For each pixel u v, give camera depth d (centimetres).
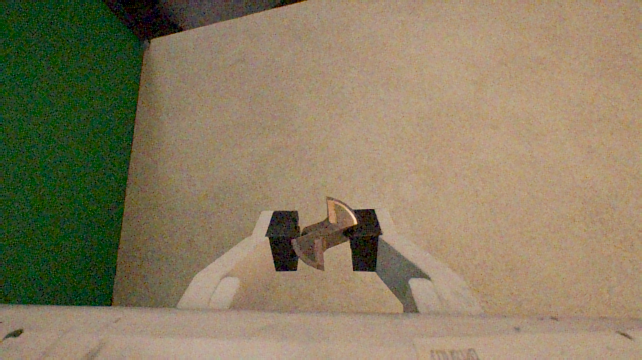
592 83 44.1
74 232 38.9
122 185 49.8
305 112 50.7
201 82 57.8
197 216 46.1
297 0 185.5
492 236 37.9
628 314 32.4
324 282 39.0
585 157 40.0
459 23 53.1
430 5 56.0
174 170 50.4
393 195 42.2
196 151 51.2
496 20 51.9
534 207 38.5
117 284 43.7
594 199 37.7
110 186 47.0
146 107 57.5
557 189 38.9
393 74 50.9
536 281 35.1
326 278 39.2
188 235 45.0
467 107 46.0
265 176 47.0
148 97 58.6
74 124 42.3
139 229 46.9
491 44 50.0
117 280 44.0
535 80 45.9
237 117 52.8
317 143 47.8
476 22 52.5
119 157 50.3
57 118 39.7
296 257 8.5
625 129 40.6
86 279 39.3
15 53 35.6
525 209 38.6
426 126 45.8
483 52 49.7
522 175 40.4
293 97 52.5
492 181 40.7
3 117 32.8
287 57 56.7
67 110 41.5
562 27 49.1
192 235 44.9
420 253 6.5
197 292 5.9
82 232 40.1
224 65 58.7
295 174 46.2
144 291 42.6
